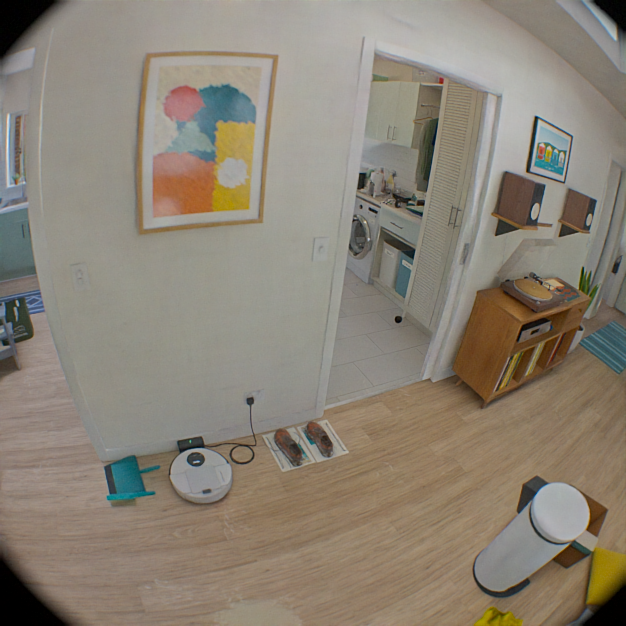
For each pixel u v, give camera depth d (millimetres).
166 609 1054
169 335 1576
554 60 1752
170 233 1367
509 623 1017
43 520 1220
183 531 1458
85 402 1493
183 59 1020
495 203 2118
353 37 1254
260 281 1663
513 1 1176
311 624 1121
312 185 1546
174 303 1517
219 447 1980
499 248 2345
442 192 2797
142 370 1589
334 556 1462
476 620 1099
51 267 1169
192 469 1715
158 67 994
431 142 3046
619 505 1572
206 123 1194
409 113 3324
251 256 1583
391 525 1640
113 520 1395
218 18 999
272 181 1458
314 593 1271
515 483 1872
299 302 1816
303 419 2233
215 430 1971
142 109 1046
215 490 1638
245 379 1895
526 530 1090
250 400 1939
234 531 1520
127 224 1262
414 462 2030
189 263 1466
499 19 1439
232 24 1037
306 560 1429
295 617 1147
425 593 1275
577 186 2523
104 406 1571
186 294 1525
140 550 1295
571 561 1230
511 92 1744
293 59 1218
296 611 1176
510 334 2129
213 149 1258
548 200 2388
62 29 721
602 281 3770
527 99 1823
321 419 2286
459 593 1257
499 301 2232
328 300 1890
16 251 3138
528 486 1220
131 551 1274
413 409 2438
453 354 2679
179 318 1561
